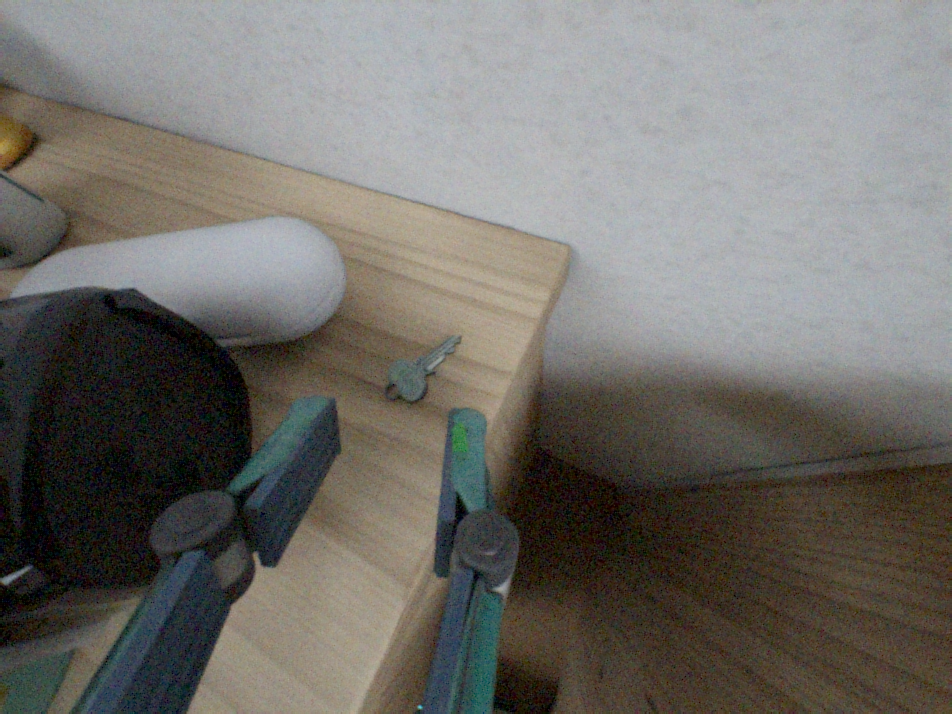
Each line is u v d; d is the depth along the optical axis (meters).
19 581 0.070
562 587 0.845
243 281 0.143
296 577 0.132
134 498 0.099
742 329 0.183
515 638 0.816
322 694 0.117
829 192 0.110
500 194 0.175
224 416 0.145
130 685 0.053
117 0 0.174
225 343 0.154
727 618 0.309
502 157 0.154
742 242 0.139
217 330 0.148
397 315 0.175
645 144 0.122
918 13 0.074
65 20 0.207
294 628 0.126
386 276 0.185
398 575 0.129
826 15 0.080
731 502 0.373
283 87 0.176
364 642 0.122
